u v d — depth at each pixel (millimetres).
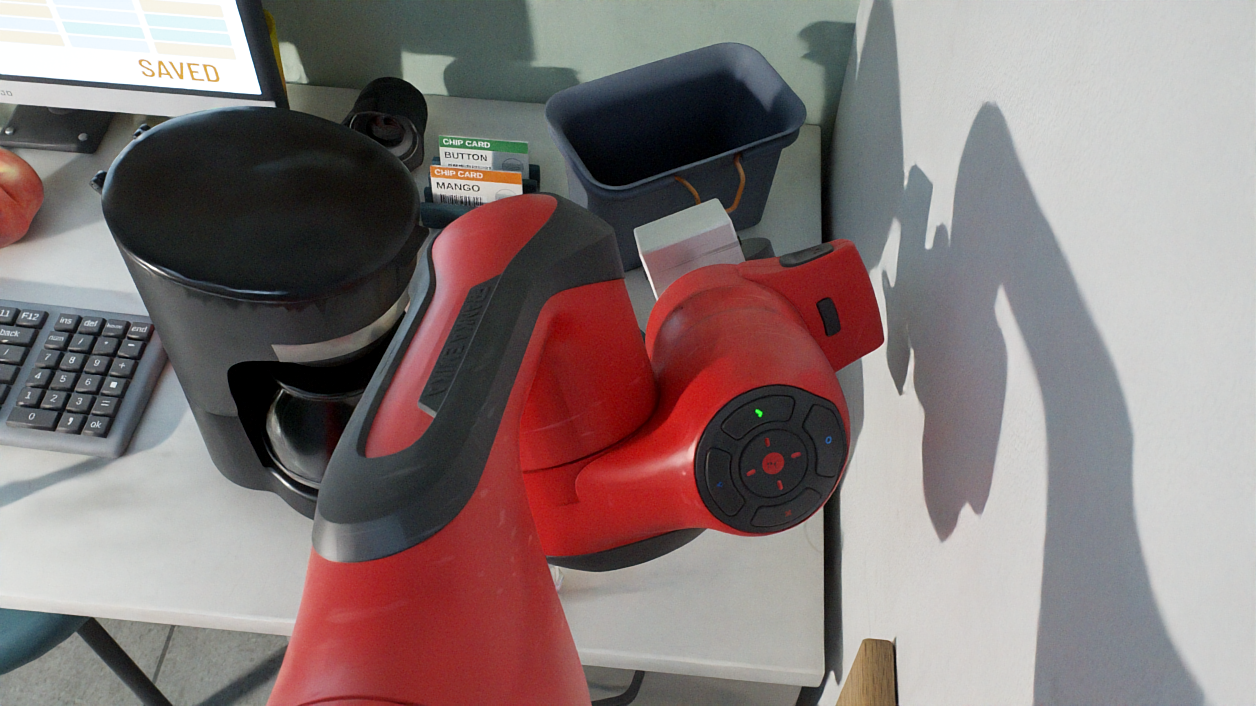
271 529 947
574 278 531
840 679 901
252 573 924
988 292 566
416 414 430
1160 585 345
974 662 535
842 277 659
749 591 923
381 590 381
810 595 922
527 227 537
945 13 724
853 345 670
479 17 1186
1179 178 356
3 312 1042
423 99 1187
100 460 983
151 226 748
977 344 578
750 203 1118
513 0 1166
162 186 768
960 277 626
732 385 522
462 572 384
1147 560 356
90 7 997
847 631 888
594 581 926
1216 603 310
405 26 1203
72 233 1133
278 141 797
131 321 1046
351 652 366
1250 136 313
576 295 533
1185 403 339
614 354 553
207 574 923
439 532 390
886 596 751
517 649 375
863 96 1051
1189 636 323
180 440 996
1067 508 430
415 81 1257
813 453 528
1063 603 425
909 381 737
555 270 520
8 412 992
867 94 1028
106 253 1119
